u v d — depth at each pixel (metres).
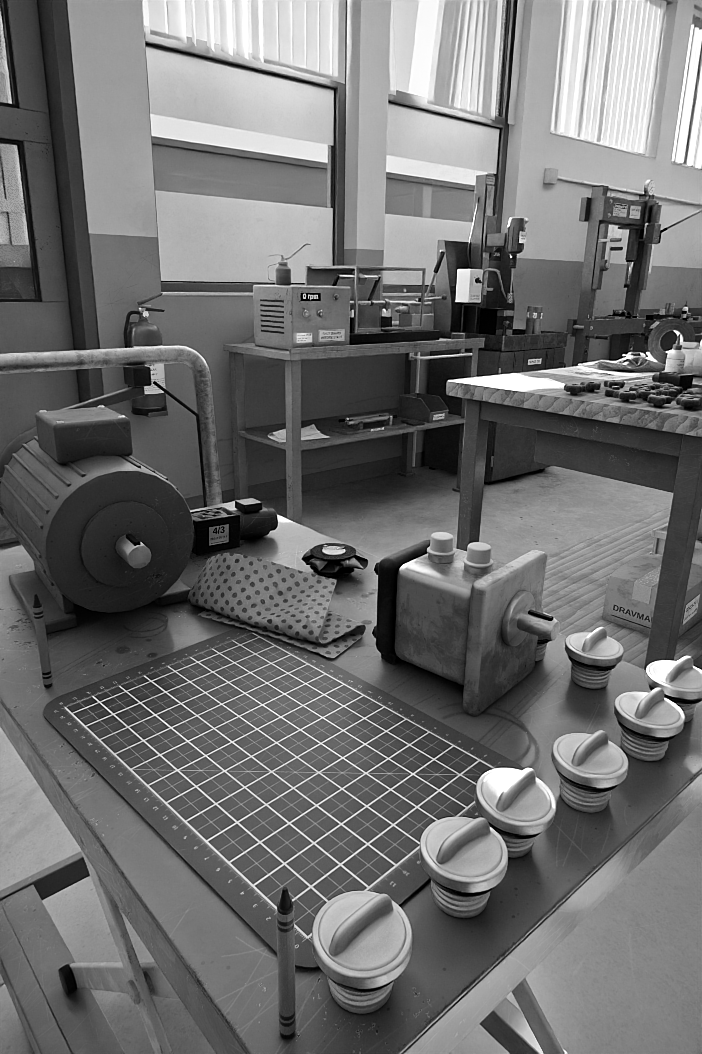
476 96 4.140
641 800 0.520
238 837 0.476
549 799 0.464
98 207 2.878
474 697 0.609
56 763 0.549
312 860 0.458
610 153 5.047
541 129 4.506
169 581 0.766
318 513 3.607
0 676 0.667
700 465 1.547
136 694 0.637
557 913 0.435
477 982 0.387
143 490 0.721
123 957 0.680
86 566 0.701
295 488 3.202
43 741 0.575
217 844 0.469
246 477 3.557
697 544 2.151
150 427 3.268
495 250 4.421
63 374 3.079
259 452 3.704
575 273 5.134
